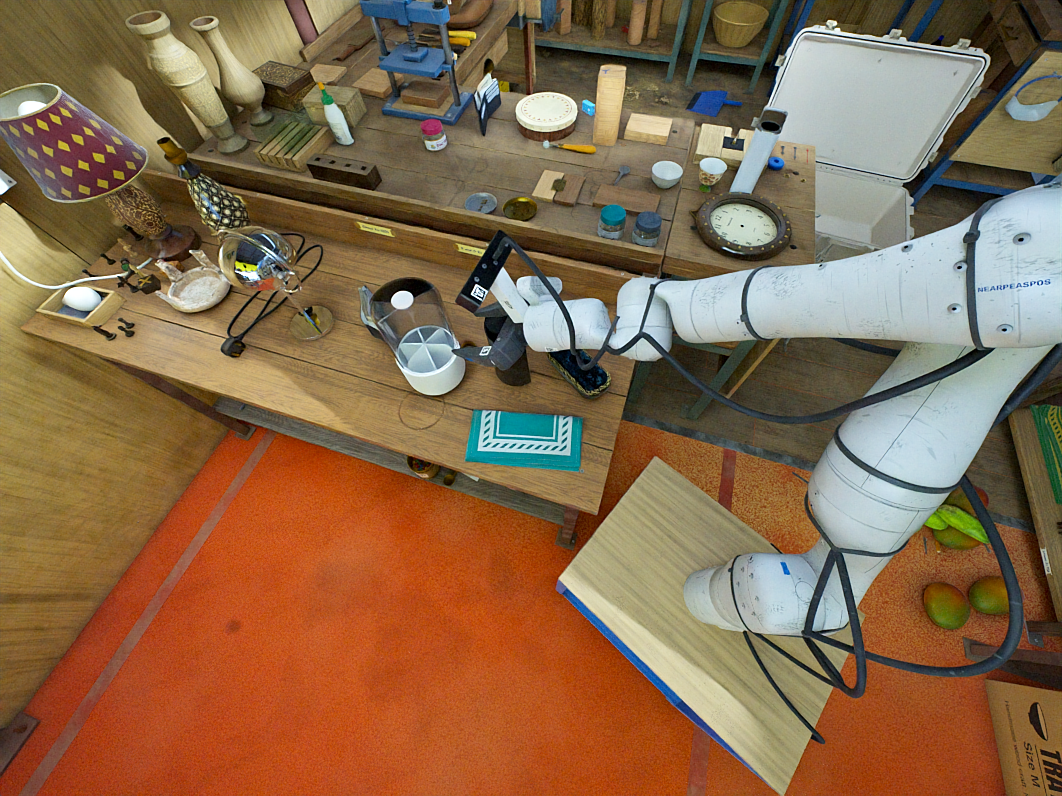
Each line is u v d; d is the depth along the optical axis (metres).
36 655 1.239
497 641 1.306
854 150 1.991
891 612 1.323
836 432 0.383
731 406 0.439
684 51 3.125
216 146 1.280
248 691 1.256
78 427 1.191
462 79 1.579
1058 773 1.014
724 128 1.219
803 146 1.218
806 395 1.704
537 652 1.289
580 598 0.761
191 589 1.397
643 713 1.211
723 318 0.392
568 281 0.985
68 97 0.830
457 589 1.380
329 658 1.293
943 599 1.259
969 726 1.181
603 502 1.510
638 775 1.145
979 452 1.572
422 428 0.855
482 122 1.240
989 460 1.556
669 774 1.145
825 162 2.017
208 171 1.231
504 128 1.296
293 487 1.561
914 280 0.264
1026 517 1.454
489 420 0.854
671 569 0.782
